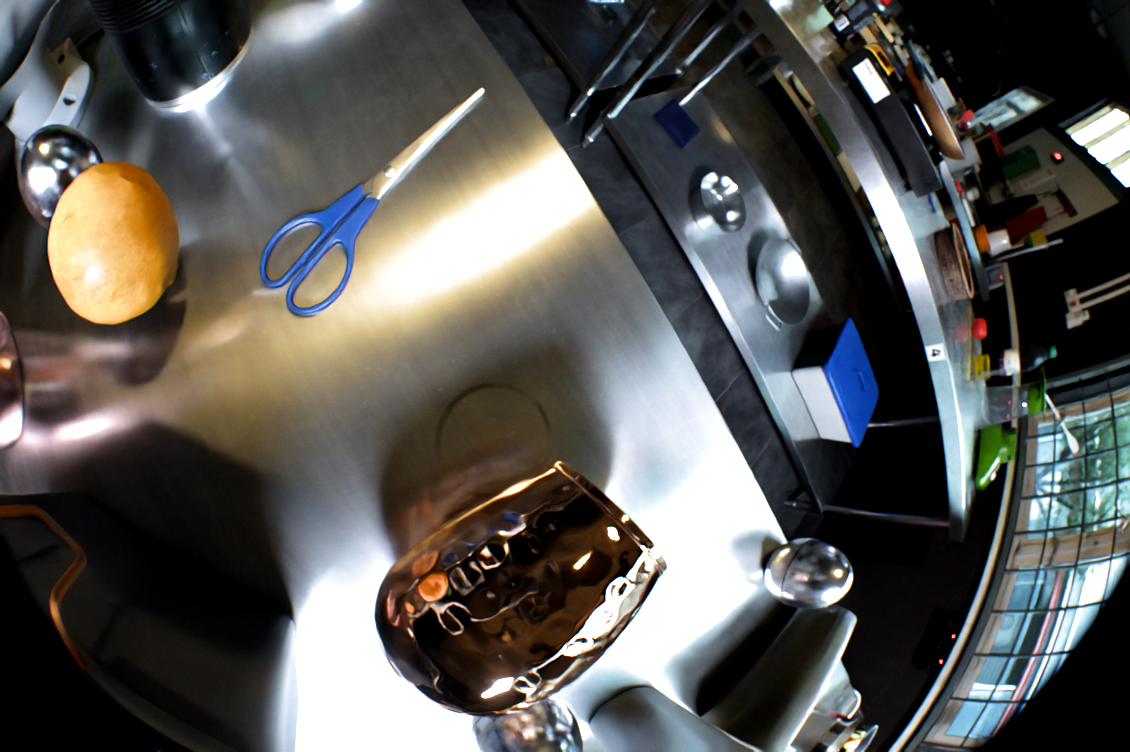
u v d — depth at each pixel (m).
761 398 1.293
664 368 0.227
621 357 0.218
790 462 1.274
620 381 0.213
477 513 0.122
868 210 1.806
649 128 1.156
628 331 0.224
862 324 1.784
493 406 0.181
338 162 0.182
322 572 0.119
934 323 0.532
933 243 0.622
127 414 0.093
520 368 0.193
